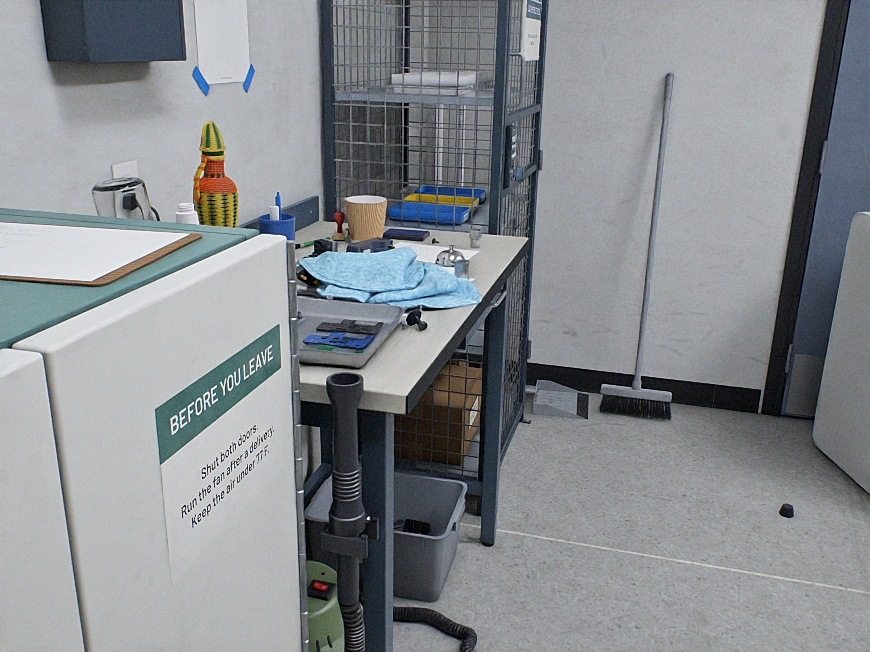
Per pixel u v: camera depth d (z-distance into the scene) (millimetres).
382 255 1639
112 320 709
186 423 841
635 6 2946
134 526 771
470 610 2089
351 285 1555
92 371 688
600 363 3389
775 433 3101
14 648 633
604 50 3018
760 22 2857
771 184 3007
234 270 905
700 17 2901
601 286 3290
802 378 3177
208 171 1459
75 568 700
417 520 2343
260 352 987
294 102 2094
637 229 3184
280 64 1997
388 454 1234
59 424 657
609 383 3402
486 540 2350
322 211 2343
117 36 1289
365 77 2562
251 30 1844
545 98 3126
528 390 3309
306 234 2095
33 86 1230
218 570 942
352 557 1206
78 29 1220
